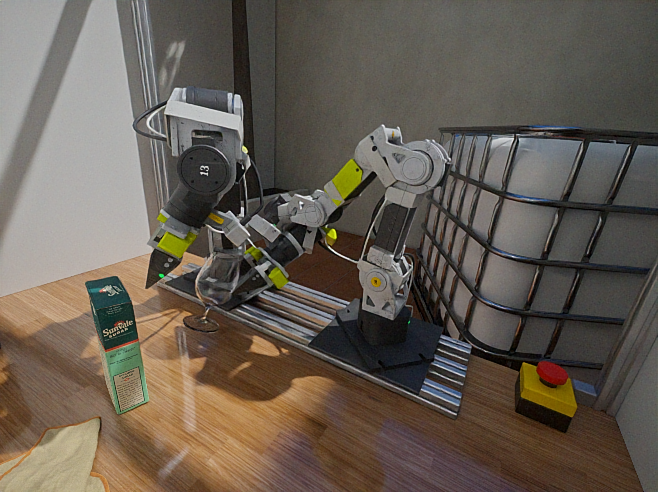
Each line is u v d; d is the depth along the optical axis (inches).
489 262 50.02
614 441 18.85
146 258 36.86
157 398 18.96
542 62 95.22
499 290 48.69
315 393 20.19
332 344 22.65
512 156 44.66
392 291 21.03
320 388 20.61
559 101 95.67
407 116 118.17
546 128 39.08
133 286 30.76
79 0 27.50
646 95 86.69
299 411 18.84
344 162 136.09
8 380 19.47
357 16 117.53
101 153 31.43
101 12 28.97
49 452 15.52
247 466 15.66
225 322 26.46
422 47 109.69
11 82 25.09
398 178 18.58
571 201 41.11
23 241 27.89
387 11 112.13
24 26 25.05
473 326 53.82
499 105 103.21
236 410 18.58
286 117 144.46
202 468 15.43
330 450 16.75
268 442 16.89
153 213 37.54
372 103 123.32
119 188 33.62
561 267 44.15
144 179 35.69
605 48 88.09
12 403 18.04
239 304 26.81
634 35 84.90
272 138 149.74
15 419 17.16
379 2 112.64
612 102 90.20
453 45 105.07
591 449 18.21
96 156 31.12
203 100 15.75
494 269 48.98
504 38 98.10
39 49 26.03
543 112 98.19
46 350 22.00
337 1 119.66
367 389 20.85
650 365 18.27
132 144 33.73
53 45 26.69
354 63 122.64
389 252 20.65
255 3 123.71
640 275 45.41
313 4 124.45
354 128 129.71
